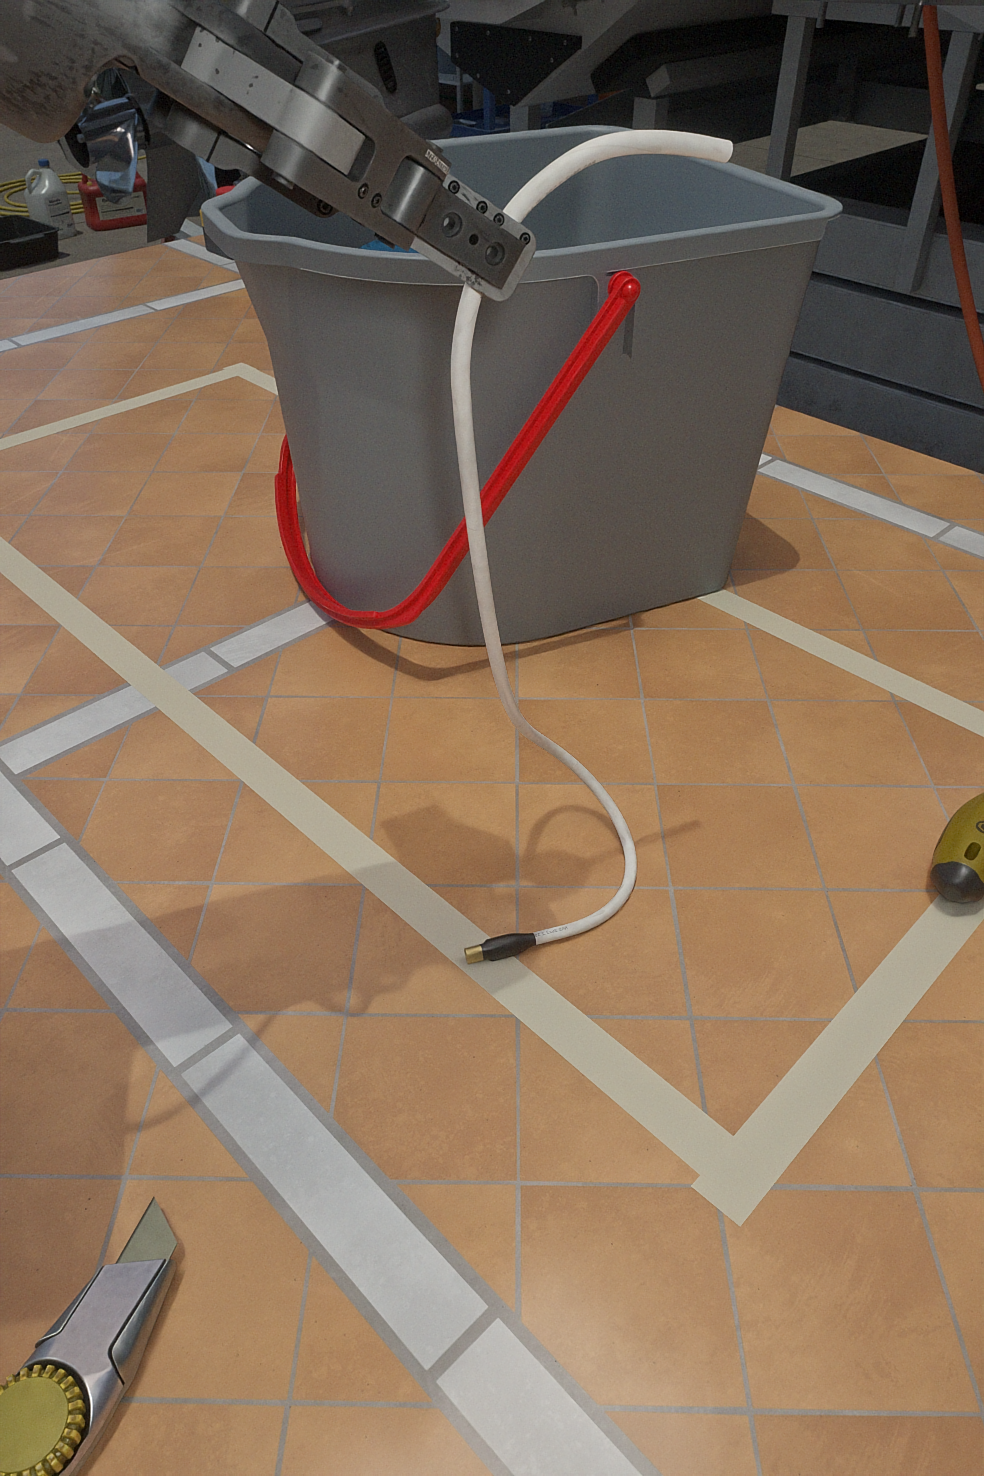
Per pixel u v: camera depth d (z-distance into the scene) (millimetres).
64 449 982
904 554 827
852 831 592
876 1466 359
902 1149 447
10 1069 478
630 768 634
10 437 1002
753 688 695
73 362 1152
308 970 520
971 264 2552
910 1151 446
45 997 508
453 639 729
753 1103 463
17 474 942
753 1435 366
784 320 654
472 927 540
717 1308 398
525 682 701
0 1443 345
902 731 660
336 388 629
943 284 2621
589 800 613
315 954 527
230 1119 459
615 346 612
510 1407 373
